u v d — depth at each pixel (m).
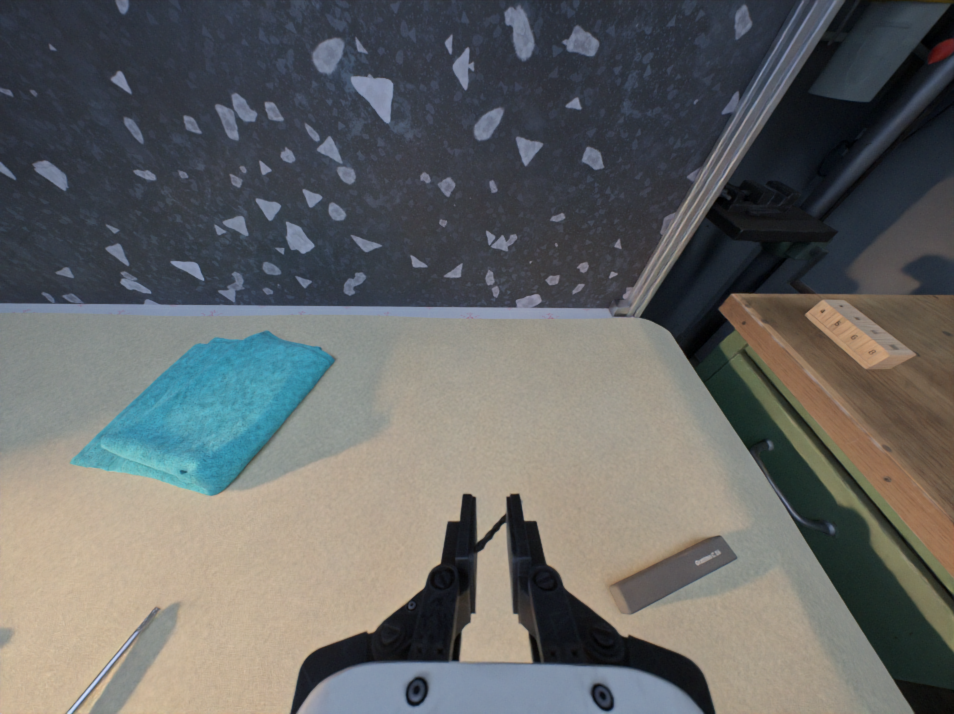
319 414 0.444
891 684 0.312
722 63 0.346
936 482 0.328
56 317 0.545
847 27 0.768
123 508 0.353
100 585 0.307
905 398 0.402
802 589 0.333
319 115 0.368
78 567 0.316
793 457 0.470
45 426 0.413
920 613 0.343
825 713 0.271
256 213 0.456
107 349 0.504
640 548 0.351
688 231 0.478
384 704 0.068
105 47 0.317
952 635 0.321
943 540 0.308
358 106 0.363
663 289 1.418
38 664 0.270
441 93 0.357
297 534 0.344
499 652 0.289
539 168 0.424
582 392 0.492
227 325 0.552
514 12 0.309
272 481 0.380
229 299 0.580
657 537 0.359
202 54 0.324
